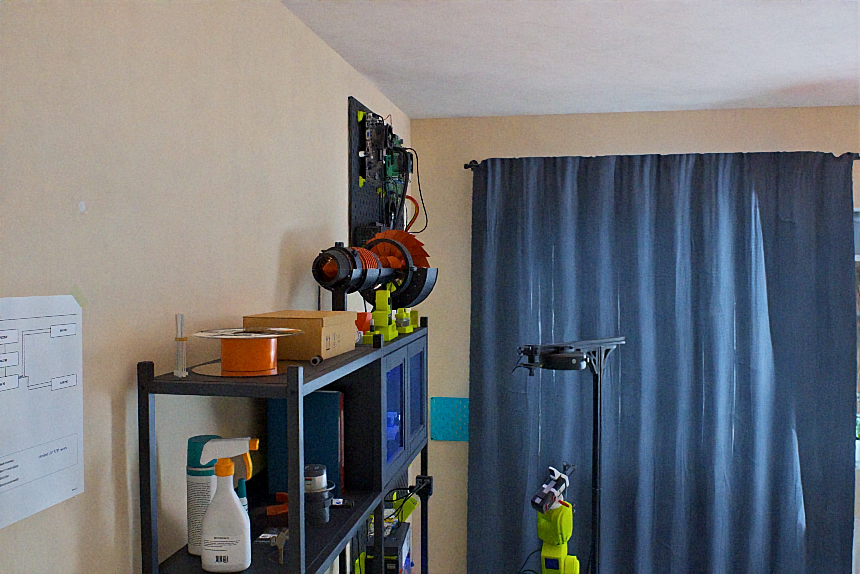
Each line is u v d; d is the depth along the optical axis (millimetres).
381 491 1697
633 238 3116
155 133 1306
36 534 1009
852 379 3015
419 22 2036
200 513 1311
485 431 3283
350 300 2493
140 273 1262
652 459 3185
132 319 1239
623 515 3201
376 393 1691
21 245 982
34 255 1006
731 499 3131
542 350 1971
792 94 2898
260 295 1761
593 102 3067
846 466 3028
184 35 1401
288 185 1935
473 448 3301
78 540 1098
